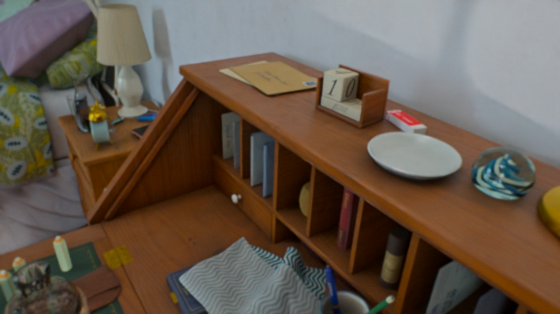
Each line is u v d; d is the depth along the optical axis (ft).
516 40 1.701
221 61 2.730
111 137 4.714
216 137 2.912
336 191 2.163
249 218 2.716
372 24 2.302
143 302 2.092
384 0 2.194
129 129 4.916
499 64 1.783
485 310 1.521
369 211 1.811
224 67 2.613
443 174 1.419
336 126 1.871
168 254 2.406
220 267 2.269
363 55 2.416
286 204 2.422
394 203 1.360
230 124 2.820
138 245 2.464
